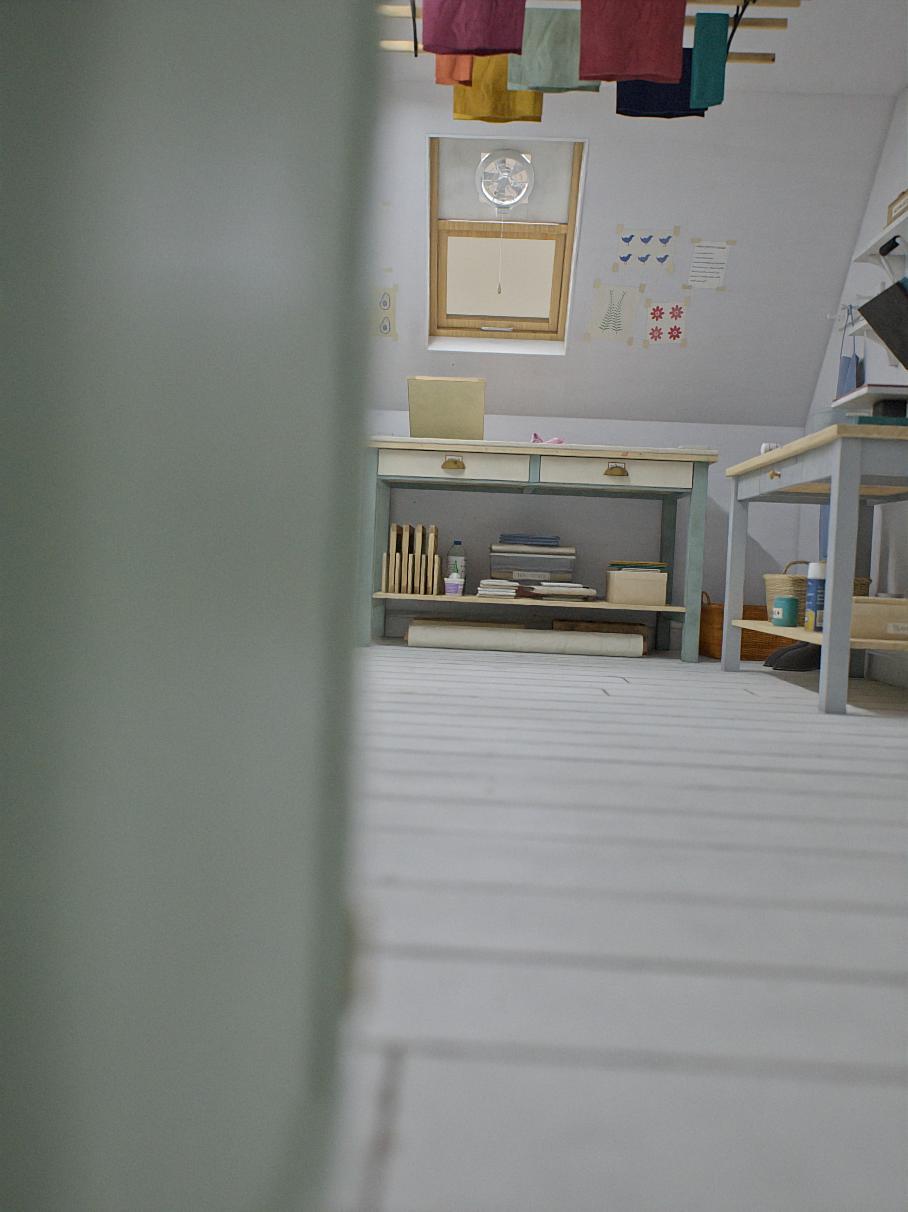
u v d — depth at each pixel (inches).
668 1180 24.61
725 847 55.73
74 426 5.00
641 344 194.70
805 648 169.68
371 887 45.83
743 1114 27.82
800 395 199.92
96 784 5.52
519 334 200.26
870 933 42.81
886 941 41.93
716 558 205.82
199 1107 8.09
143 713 6.25
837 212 177.03
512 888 46.62
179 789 7.11
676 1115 27.60
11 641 4.97
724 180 174.54
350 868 17.91
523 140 177.73
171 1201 7.63
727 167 173.15
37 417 4.93
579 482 176.10
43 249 4.90
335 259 15.14
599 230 181.12
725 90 165.38
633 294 188.32
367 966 19.75
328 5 13.54
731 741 92.21
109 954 5.85
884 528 161.53
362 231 16.95
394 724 93.10
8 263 4.91
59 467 4.94
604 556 206.47
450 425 193.68
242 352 8.33
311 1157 15.36
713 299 188.24
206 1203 8.48
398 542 197.57
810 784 74.17
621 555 206.36
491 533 206.99
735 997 35.63
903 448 114.72
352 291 16.99
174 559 6.74
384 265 18.86
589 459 175.91
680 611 177.02
